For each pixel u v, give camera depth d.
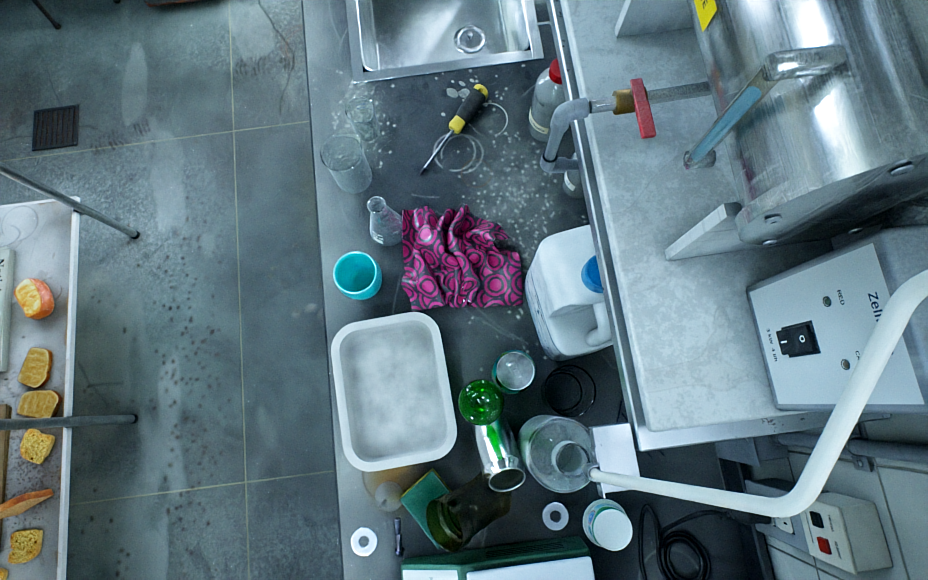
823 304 0.381
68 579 1.631
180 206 1.903
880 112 0.269
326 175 0.930
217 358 1.773
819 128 0.288
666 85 0.536
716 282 0.489
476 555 0.738
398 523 0.767
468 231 0.869
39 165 1.958
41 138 1.982
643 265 0.495
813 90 0.291
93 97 2.016
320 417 1.718
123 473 1.698
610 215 0.507
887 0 0.275
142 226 1.890
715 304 0.484
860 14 0.279
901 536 0.493
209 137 1.962
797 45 0.298
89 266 1.862
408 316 0.827
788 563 0.688
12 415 1.471
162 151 1.955
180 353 1.781
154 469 1.698
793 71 0.276
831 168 0.277
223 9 2.088
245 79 2.013
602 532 0.744
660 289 0.489
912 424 0.464
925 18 0.268
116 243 1.878
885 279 0.323
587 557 0.680
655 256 0.496
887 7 0.274
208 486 1.681
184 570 1.626
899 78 0.267
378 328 0.836
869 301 0.338
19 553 1.376
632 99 0.477
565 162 0.598
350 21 0.998
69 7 2.113
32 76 2.046
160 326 1.805
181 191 1.916
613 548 0.738
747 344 0.475
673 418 0.463
